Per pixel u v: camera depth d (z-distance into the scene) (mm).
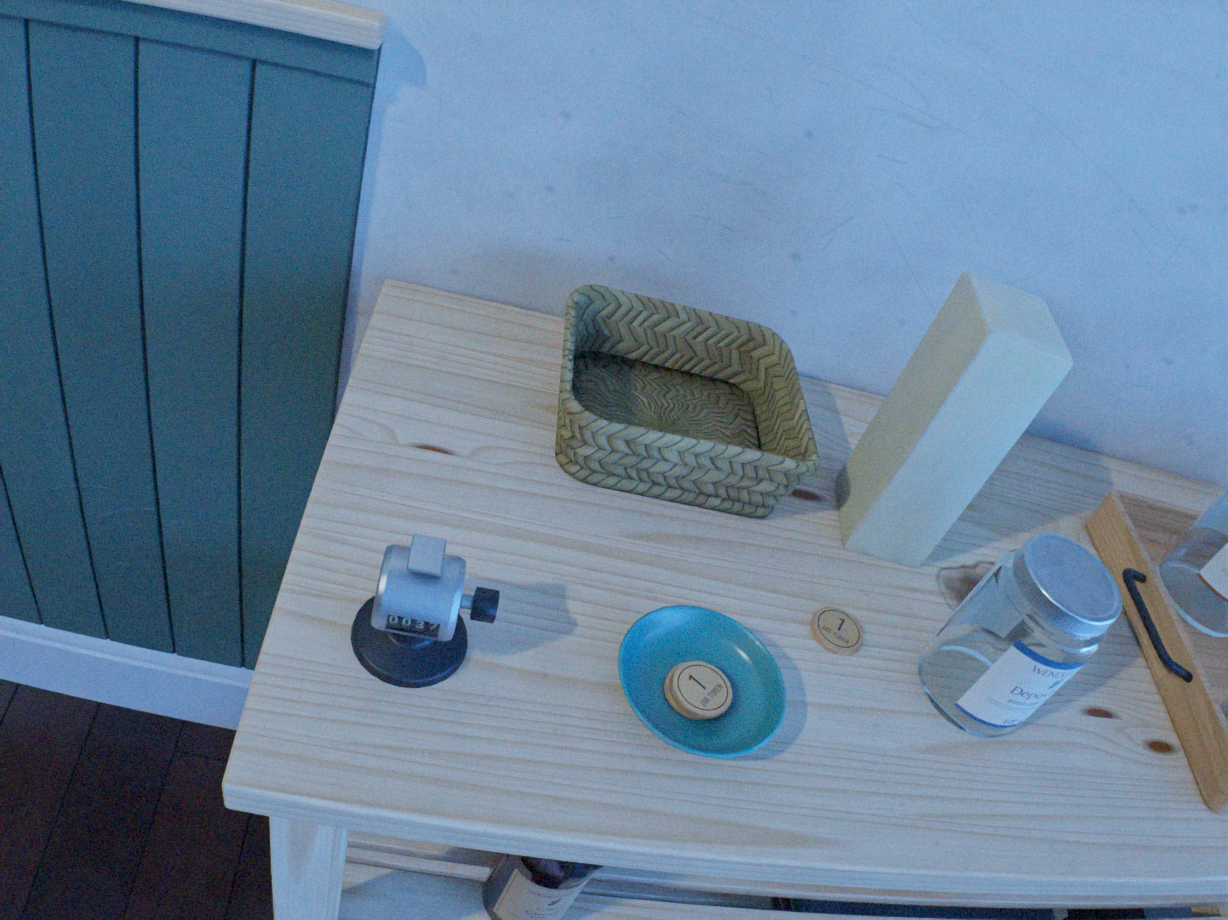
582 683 531
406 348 703
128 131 659
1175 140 669
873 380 845
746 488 643
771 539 665
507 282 773
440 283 773
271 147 674
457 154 692
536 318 780
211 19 597
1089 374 837
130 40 609
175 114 651
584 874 626
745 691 548
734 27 624
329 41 613
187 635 1110
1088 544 778
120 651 1134
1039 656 522
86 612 1082
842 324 802
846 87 653
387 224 734
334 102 650
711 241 746
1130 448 903
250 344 803
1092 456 891
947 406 581
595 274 768
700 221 733
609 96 661
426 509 592
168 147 669
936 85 650
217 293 764
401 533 572
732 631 565
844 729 558
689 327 732
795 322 801
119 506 949
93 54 614
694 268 764
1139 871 535
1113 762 598
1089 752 599
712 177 706
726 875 491
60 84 628
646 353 743
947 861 507
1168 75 632
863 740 556
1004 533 752
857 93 656
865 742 555
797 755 535
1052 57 629
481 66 644
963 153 687
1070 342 811
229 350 807
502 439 660
